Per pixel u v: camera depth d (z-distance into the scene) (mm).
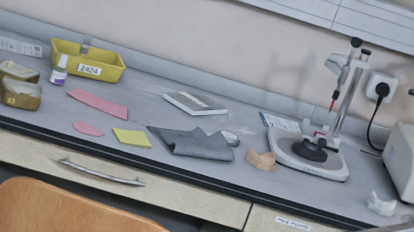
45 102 2670
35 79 2746
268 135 2942
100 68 2926
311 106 3192
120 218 1974
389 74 3186
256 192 2583
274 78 3182
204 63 3163
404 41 3093
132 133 2649
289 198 2602
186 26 3126
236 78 3179
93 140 2544
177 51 3149
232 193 2582
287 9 3056
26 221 2012
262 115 3121
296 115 3199
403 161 2865
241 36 3140
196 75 3154
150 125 2757
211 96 3135
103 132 2603
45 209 1991
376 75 3140
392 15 3069
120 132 2632
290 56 3162
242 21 3126
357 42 2781
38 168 2572
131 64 3138
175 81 3156
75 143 2533
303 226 2635
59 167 2572
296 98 3203
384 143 3234
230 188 2578
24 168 3181
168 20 3120
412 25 3079
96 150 2540
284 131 2980
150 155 2571
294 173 2770
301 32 3140
